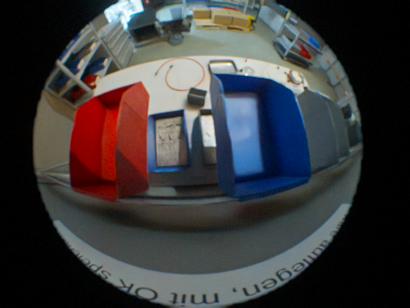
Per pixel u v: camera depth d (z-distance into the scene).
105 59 0.932
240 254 0.082
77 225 0.085
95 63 0.934
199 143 0.564
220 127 0.208
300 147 0.178
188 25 1.480
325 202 0.106
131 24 1.053
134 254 0.078
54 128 0.623
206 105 0.590
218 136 0.234
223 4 2.344
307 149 0.158
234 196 0.146
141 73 0.627
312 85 1.671
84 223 0.102
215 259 0.080
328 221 0.055
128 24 1.035
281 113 0.230
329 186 0.154
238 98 0.303
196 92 0.513
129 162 0.194
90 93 0.854
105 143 0.283
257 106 0.300
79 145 0.190
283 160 0.237
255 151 0.279
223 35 1.804
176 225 0.167
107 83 0.625
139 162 0.235
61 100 0.674
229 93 0.306
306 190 0.206
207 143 0.544
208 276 0.053
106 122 0.294
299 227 0.089
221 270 0.062
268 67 0.640
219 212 0.215
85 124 0.211
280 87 0.212
